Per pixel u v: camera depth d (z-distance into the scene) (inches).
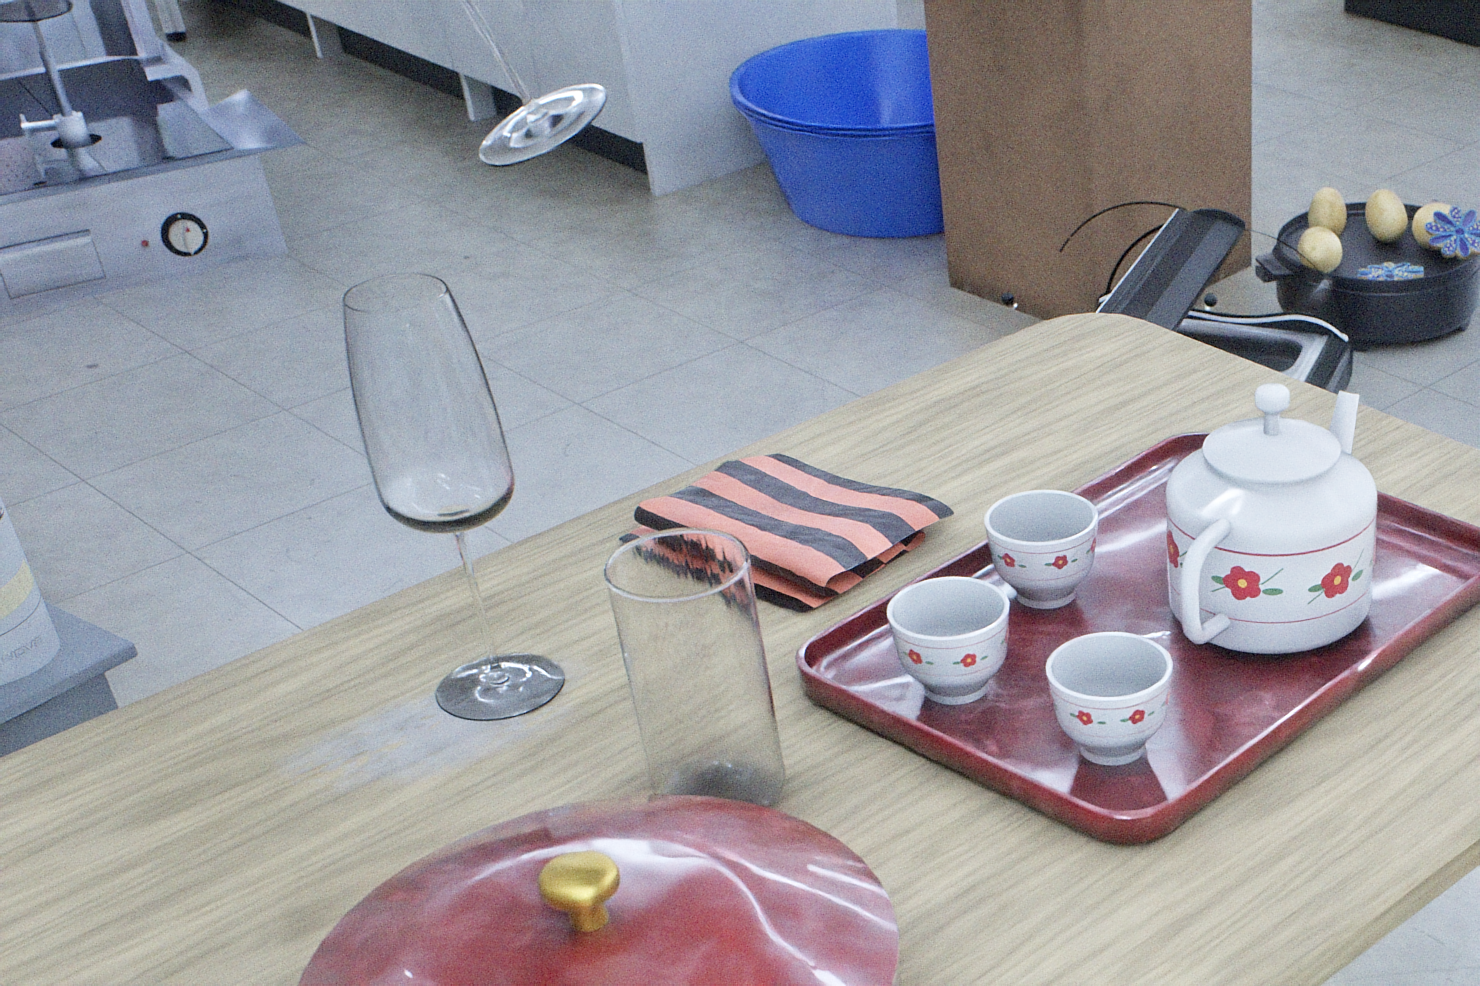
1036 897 41.59
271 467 117.38
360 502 114.34
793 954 36.04
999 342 61.97
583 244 143.05
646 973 35.08
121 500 114.22
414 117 162.55
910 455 56.29
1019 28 122.74
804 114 151.58
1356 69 174.16
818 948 36.38
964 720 46.09
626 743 45.60
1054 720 46.12
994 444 56.84
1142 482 54.75
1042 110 124.94
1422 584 50.88
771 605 50.17
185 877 41.79
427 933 35.98
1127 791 44.08
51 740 45.46
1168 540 48.03
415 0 158.08
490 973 35.04
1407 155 158.34
